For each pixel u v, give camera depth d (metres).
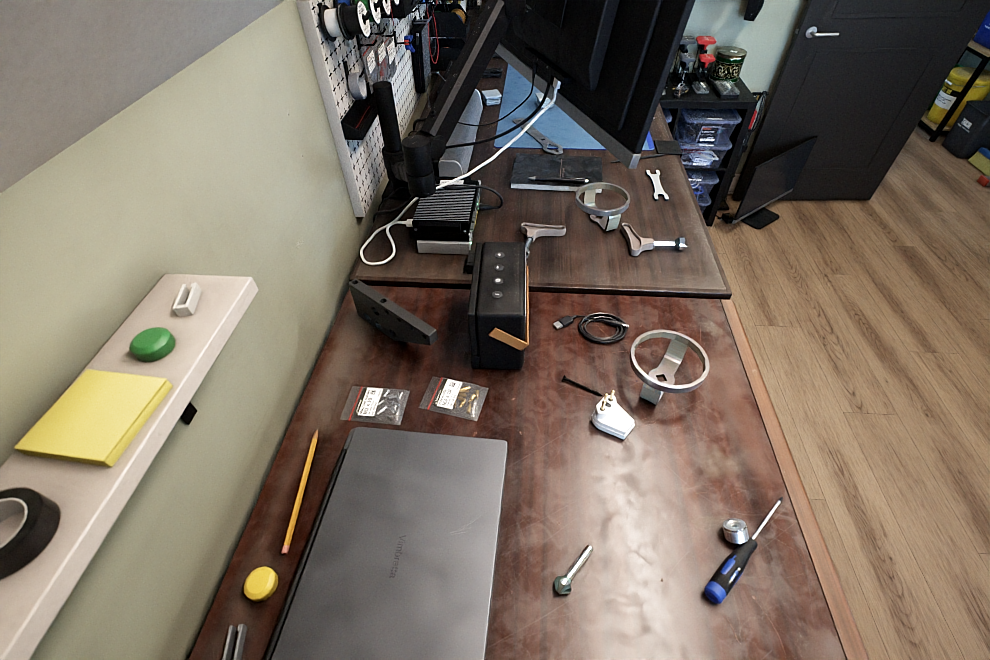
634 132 0.724
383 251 0.947
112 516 0.346
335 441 0.662
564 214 1.022
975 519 1.736
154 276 0.501
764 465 0.624
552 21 0.824
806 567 0.539
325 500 0.584
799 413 2.057
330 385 0.729
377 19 0.867
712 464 0.627
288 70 0.750
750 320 2.441
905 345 2.305
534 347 0.773
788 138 2.874
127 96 0.444
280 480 0.624
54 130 0.365
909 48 2.503
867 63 2.564
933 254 2.771
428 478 0.602
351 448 0.633
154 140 0.493
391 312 0.729
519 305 0.661
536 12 0.869
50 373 0.396
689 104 2.484
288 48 0.747
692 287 0.855
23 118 0.319
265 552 0.563
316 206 0.868
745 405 0.688
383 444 0.636
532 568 0.544
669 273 0.883
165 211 0.512
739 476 0.615
